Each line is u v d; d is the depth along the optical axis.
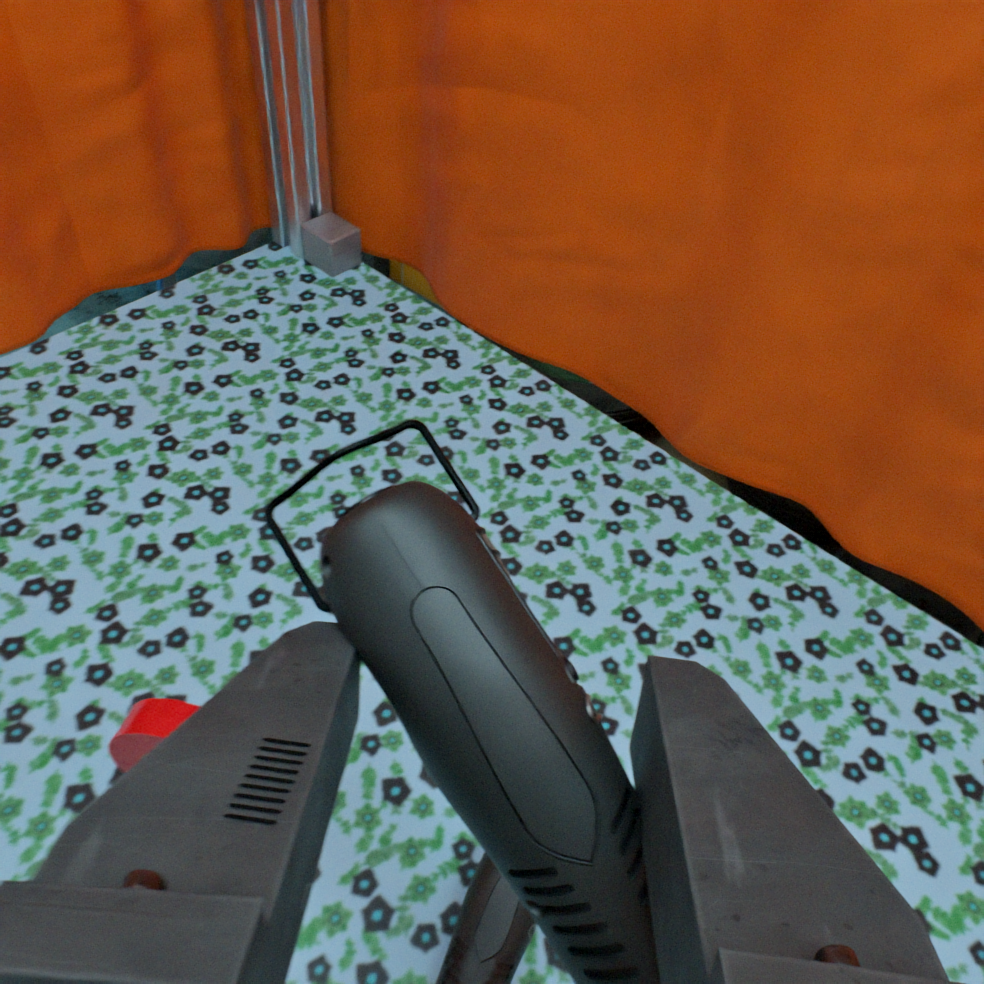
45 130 0.640
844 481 0.598
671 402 0.657
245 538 0.577
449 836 0.456
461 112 0.635
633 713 0.513
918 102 0.449
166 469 0.613
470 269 0.714
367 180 0.764
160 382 0.673
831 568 0.601
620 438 0.673
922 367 0.515
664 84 0.541
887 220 0.490
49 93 0.627
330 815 0.168
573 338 0.700
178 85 0.692
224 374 0.685
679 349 0.630
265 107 0.717
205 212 0.771
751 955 0.116
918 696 0.538
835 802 0.487
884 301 0.519
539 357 0.727
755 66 0.494
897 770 0.503
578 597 0.567
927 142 0.458
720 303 0.578
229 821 0.136
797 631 0.563
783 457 0.622
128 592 0.541
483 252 0.695
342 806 0.462
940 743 0.517
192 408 0.656
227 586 0.550
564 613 0.557
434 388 0.694
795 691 0.533
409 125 0.711
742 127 0.516
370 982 0.408
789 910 0.131
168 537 0.573
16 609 0.527
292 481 0.615
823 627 0.567
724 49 0.504
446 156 0.672
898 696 0.536
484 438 0.660
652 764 0.168
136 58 0.648
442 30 0.618
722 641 0.553
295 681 0.166
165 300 0.742
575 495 0.628
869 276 0.514
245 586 0.551
